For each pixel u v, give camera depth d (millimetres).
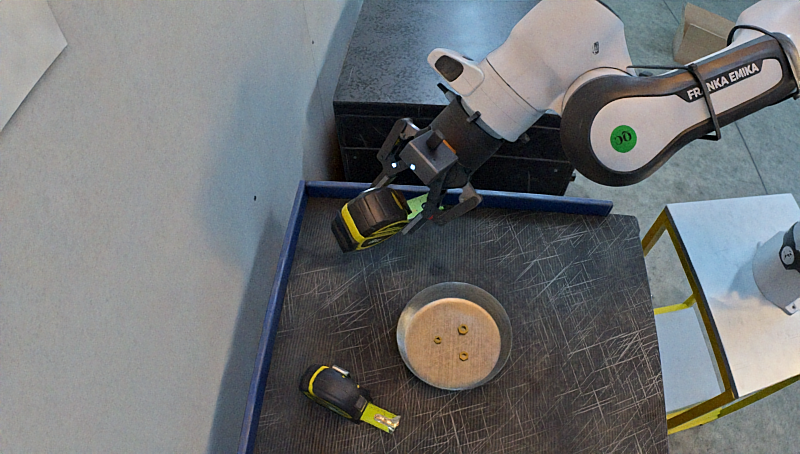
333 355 592
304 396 562
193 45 436
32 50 218
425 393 562
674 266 1699
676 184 1934
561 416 536
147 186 387
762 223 873
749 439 1283
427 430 536
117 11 301
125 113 340
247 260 651
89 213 307
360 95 851
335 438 532
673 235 892
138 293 381
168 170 422
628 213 1848
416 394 561
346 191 714
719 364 737
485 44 941
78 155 287
